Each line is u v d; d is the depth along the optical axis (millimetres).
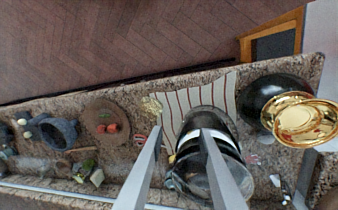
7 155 953
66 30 1469
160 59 1332
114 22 1304
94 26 1371
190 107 502
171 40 1237
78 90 1614
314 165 484
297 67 373
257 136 457
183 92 485
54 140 683
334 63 436
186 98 492
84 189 853
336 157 426
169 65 1332
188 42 1207
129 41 1340
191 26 1152
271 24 587
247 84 422
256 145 493
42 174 939
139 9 1203
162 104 511
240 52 1035
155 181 729
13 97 2187
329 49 425
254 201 590
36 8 1457
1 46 1810
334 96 470
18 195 577
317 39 423
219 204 62
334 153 439
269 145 483
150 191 742
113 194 773
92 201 472
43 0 1401
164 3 1136
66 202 487
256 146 497
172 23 1180
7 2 1520
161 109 512
